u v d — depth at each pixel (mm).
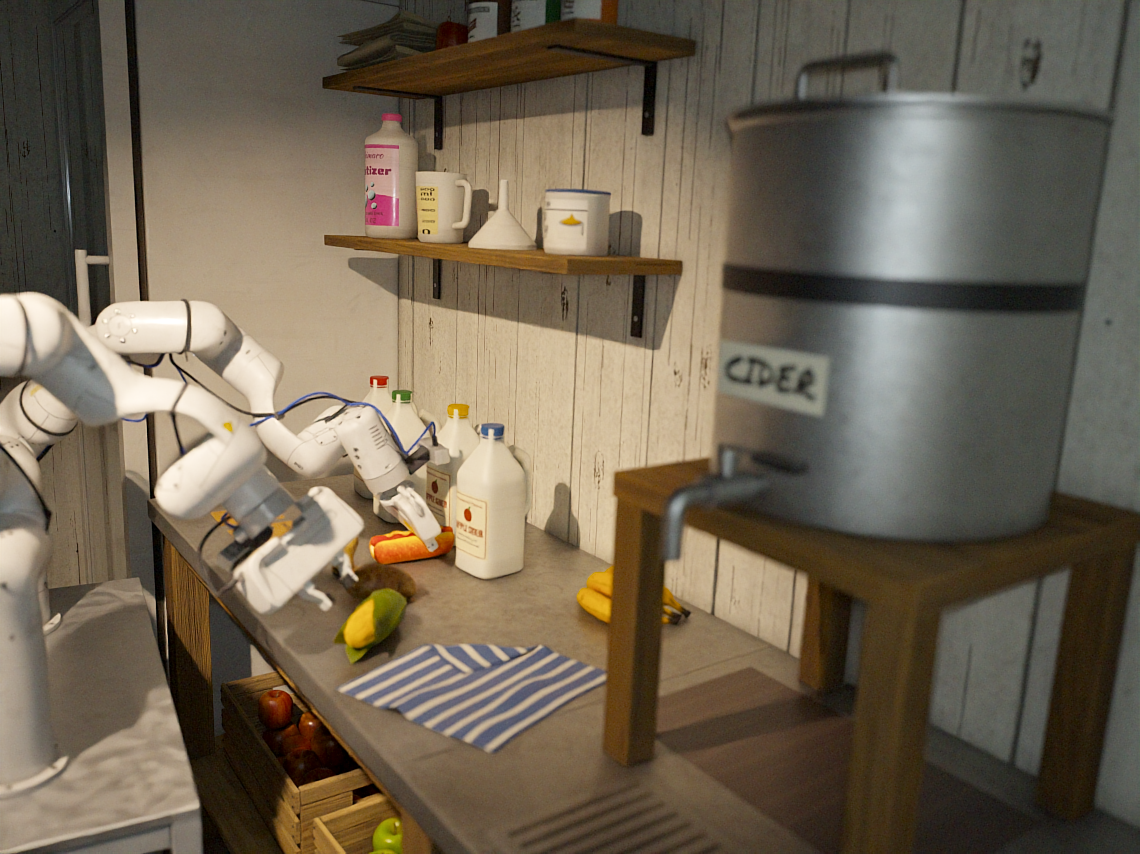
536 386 1847
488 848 921
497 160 1891
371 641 1302
